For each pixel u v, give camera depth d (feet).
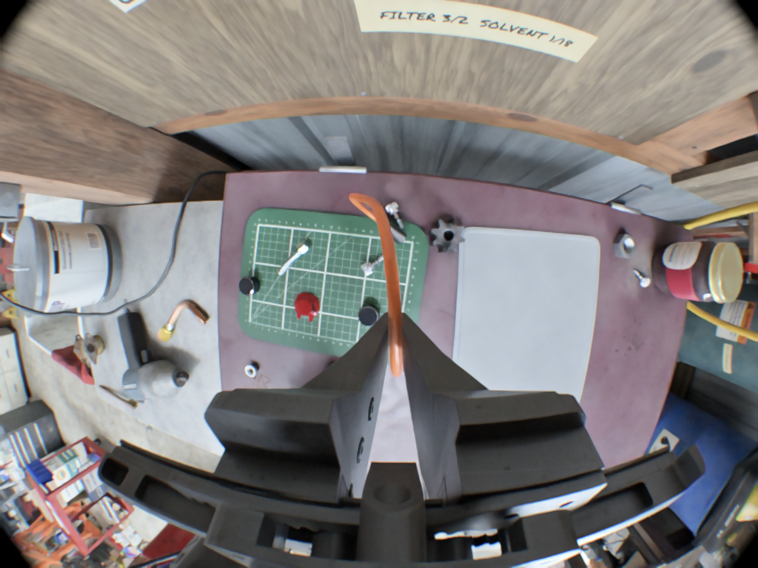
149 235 1.335
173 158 1.442
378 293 1.106
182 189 1.591
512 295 1.064
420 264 1.083
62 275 0.923
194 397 1.384
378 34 0.633
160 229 1.324
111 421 5.041
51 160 0.627
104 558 5.838
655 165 1.065
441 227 0.985
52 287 0.866
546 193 1.024
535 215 1.037
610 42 0.435
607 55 0.488
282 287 1.140
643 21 0.310
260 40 0.635
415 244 1.079
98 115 0.809
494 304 1.073
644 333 1.016
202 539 0.447
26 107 0.407
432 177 1.064
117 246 1.337
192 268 1.317
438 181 1.063
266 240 1.132
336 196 1.103
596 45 0.470
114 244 1.316
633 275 1.006
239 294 1.162
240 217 1.148
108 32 0.389
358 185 1.092
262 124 1.600
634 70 0.491
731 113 0.406
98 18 0.316
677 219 2.103
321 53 0.728
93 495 4.314
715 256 0.599
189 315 1.341
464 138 1.710
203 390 1.372
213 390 1.364
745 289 1.639
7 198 0.486
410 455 1.162
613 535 2.679
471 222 1.064
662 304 0.995
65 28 0.271
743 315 1.541
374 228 1.088
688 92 0.439
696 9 0.175
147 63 0.611
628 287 1.013
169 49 0.578
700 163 0.824
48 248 0.827
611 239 1.007
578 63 0.572
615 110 0.726
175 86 0.805
